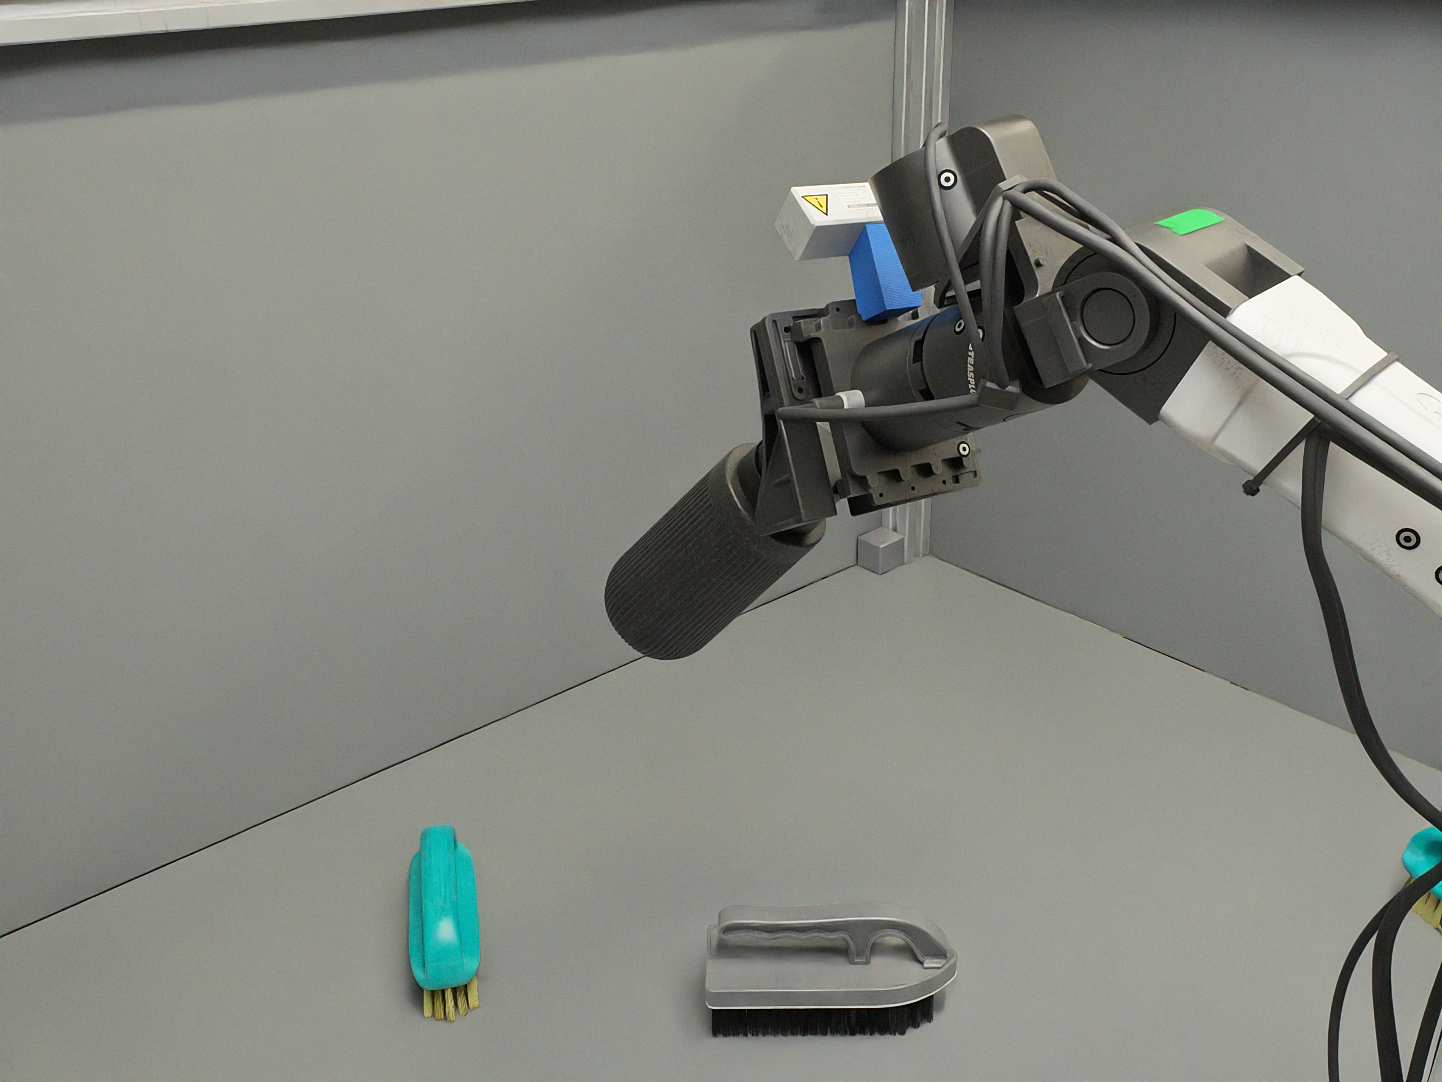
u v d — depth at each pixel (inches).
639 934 41.41
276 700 45.67
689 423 53.57
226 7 36.42
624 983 39.62
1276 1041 37.18
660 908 42.42
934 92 54.70
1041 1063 36.66
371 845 45.55
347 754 48.16
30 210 36.40
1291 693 51.25
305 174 40.76
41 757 41.20
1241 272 21.54
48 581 39.70
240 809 46.11
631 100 47.23
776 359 26.58
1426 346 43.83
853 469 26.28
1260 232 46.84
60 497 39.17
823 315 27.08
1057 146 51.86
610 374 50.34
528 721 51.90
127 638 41.73
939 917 41.75
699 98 49.04
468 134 43.72
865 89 54.02
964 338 23.62
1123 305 20.91
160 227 38.61
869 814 46.32
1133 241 20.72
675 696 53.19
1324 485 20.43
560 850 45.04
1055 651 55.49
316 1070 37.10
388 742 49.12
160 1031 38.53
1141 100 48.72
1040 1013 38.23
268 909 42.89
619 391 50.85
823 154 53.67
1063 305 21.36
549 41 44.54
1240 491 50.33
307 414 43.18
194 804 44.95
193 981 40.22
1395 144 42.75
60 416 38.49
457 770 49.20
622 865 44.28
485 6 42.76
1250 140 46.16
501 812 46.94
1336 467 20.22
